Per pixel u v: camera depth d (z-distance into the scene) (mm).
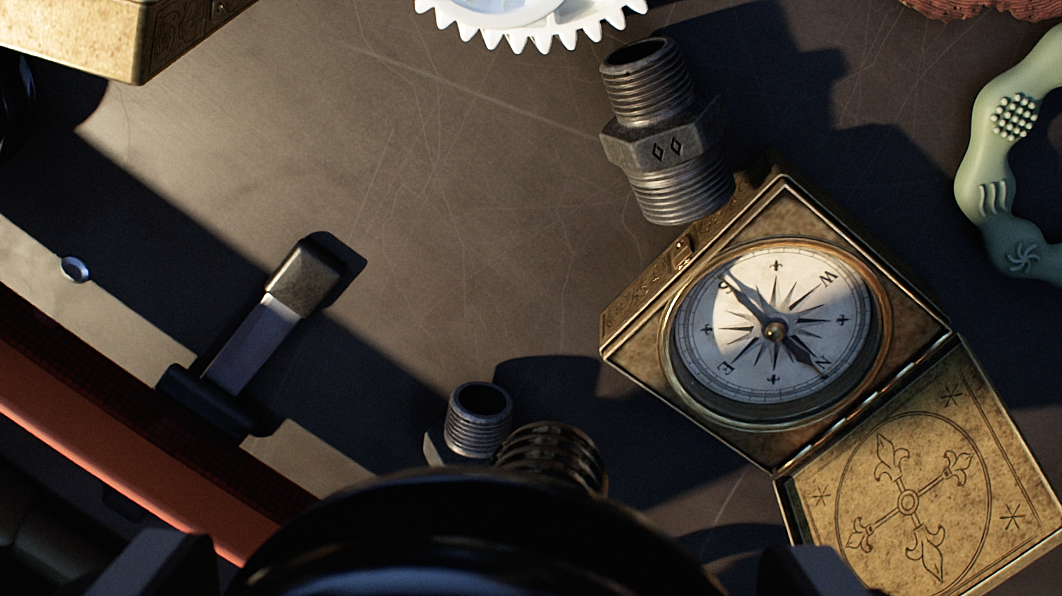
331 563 68
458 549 67
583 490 81
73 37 167
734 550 327
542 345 286
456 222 266
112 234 279
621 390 293
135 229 277
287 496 300
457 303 281
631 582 79
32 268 289
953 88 232
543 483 80
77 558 334
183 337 298
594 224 263
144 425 278
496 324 284
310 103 251
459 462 279
